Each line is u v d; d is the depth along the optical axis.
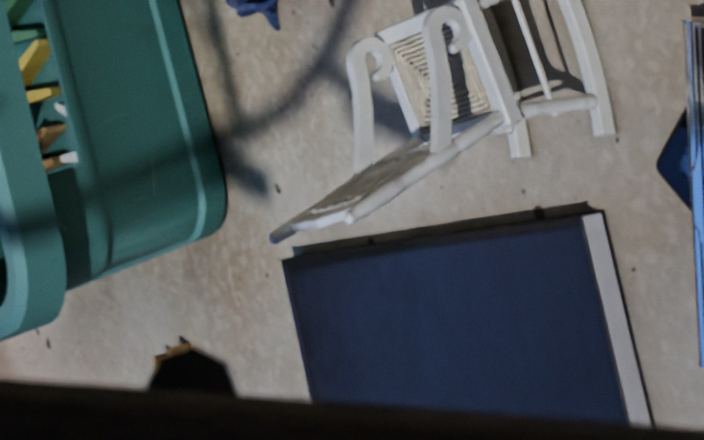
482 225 0.621
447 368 0.630
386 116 0.657
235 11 0.731
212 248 0.771
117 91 0.737
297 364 0.728
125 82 0.740
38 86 0.877
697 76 0.512
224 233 0.761
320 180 0.697
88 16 0.740
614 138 0.562
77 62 0.731
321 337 0.692
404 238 0.658
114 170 0.726
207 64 0.754
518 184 0.602
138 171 0.732
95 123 0.727
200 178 0.746
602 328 0.563
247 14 0.694
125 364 0.849
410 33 0.565
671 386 0.557
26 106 0.700
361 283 0.665
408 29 0.565
